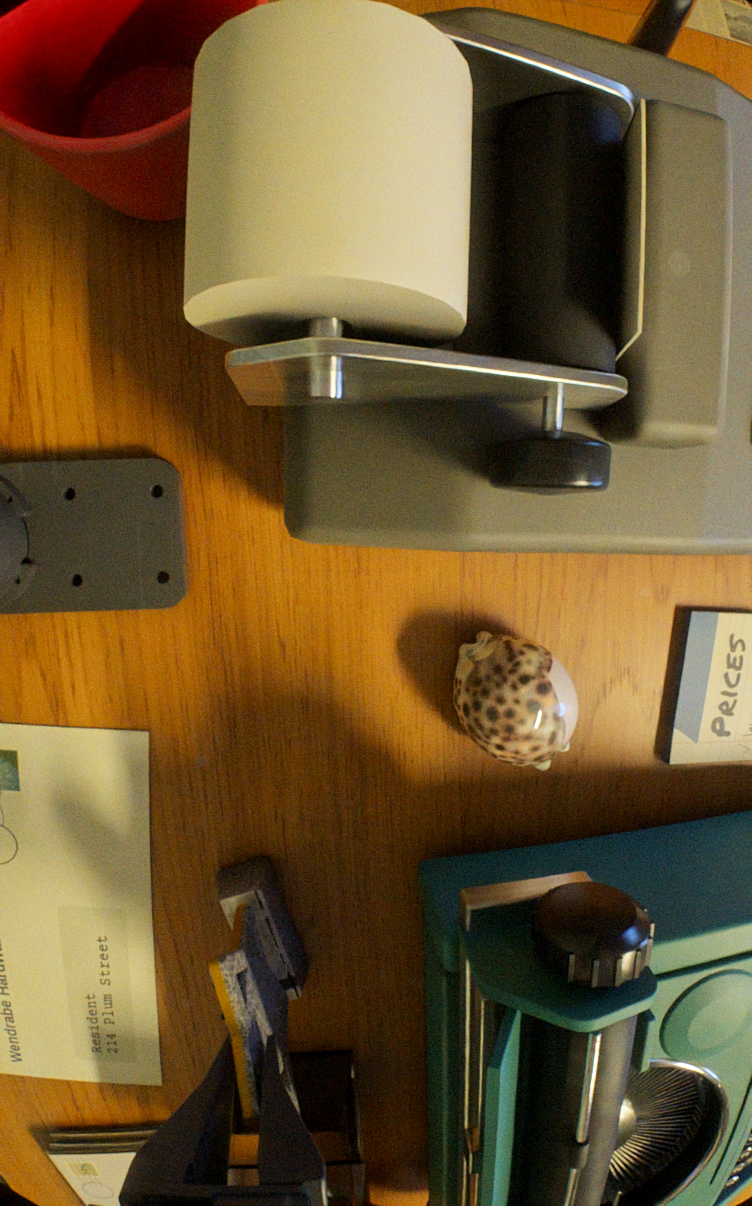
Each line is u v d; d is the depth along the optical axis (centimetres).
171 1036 33.2
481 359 13.4
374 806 32.3
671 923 25.5
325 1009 34.2
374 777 32.0
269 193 10.6
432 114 11.0
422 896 30.3
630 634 32.7
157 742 30.1
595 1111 20.9
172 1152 17.1
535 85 13.4
